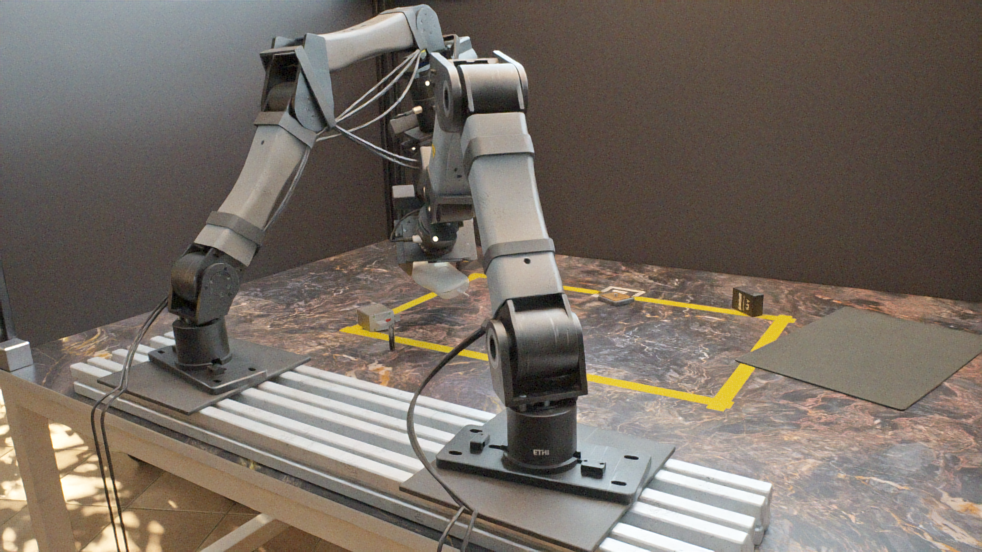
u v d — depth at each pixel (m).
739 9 1.339
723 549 0.579
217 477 0.843
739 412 0.876
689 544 0.569
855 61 1.257
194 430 0.850
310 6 1.587
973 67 1.166
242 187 0.953
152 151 1.318
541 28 1.563
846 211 1.322
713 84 1.397
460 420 0.792
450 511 0.650
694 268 1.505
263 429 0.785
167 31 1.314
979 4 1.141
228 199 0.956
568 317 0.650
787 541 0.632
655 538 0.579
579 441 0.725
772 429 0.831
